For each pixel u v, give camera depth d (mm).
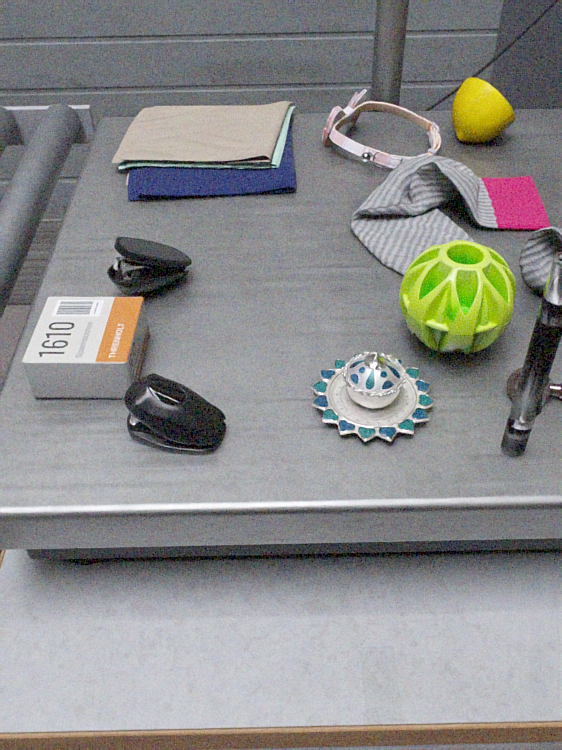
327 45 1469
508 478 420
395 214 615
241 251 587
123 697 434
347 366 454
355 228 599
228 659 449
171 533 421
